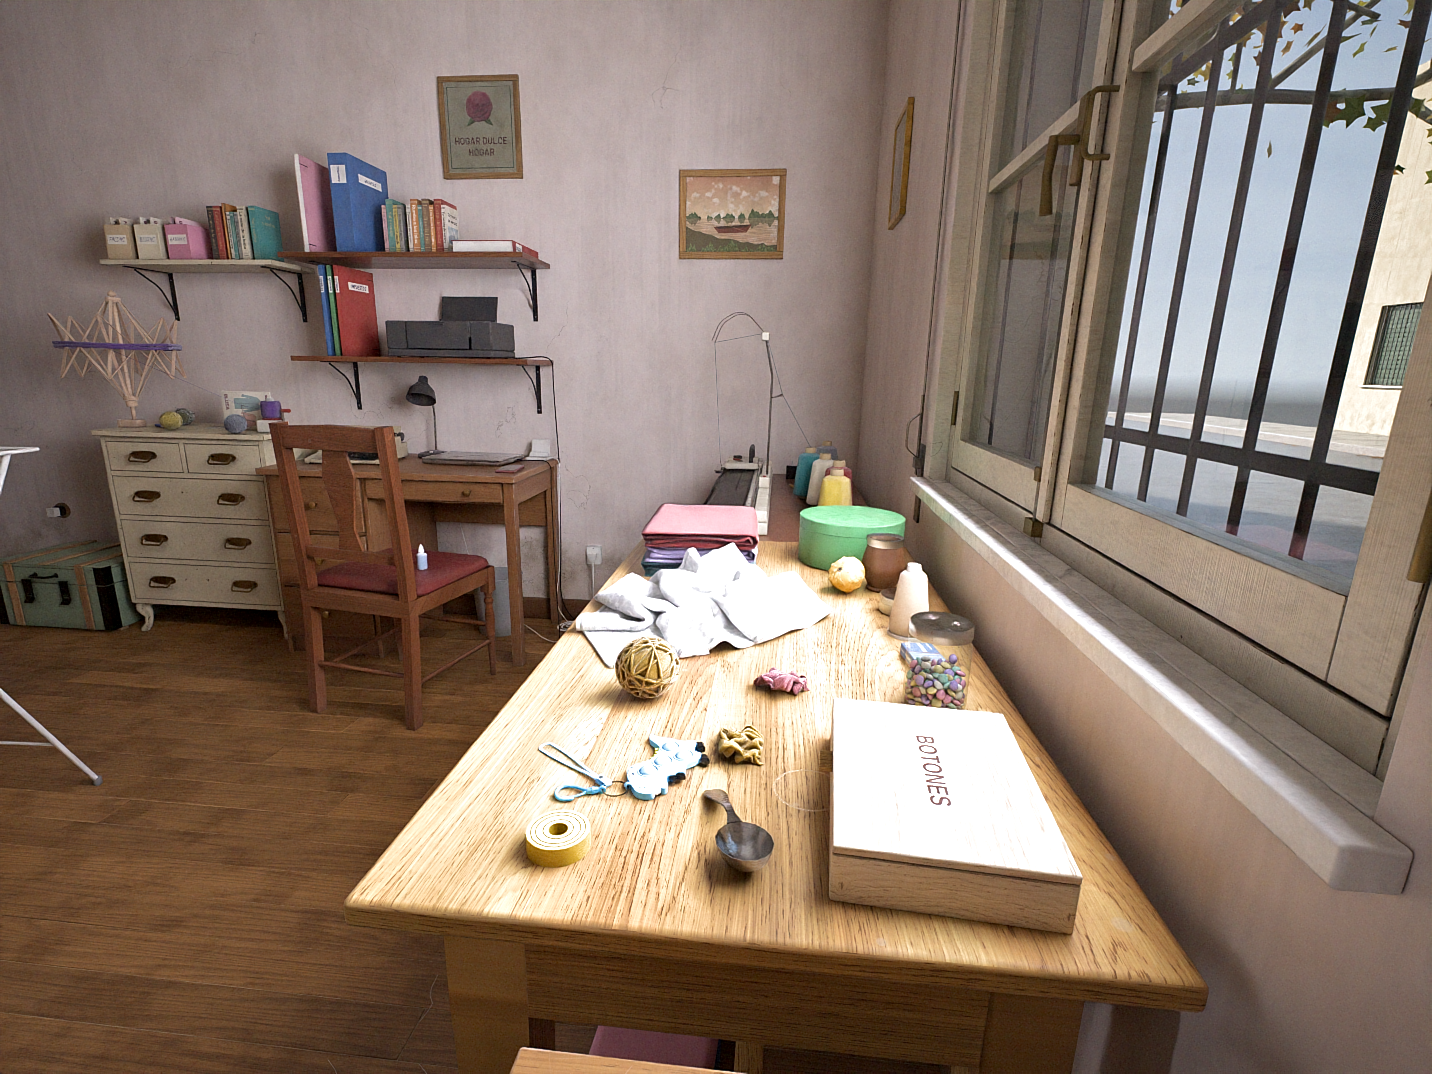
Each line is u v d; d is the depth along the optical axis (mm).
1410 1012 353
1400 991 359
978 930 495
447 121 2759
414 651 2200
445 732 2230
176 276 3044
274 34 2763
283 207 2922
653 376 2928
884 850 504
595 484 3068
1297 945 429
